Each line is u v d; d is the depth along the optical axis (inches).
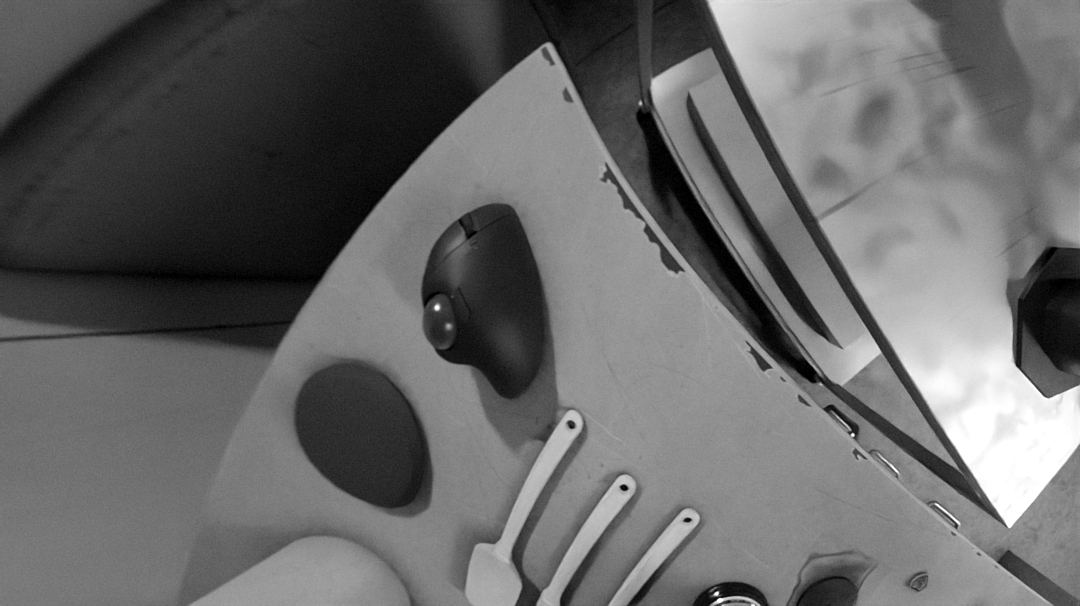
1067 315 16.97
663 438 8.75
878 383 54.18
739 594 11.43
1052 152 15.00
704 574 10.66
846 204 10.09
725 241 27.59
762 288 31.29
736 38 5.38
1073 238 18.06
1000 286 15.77
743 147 22.16
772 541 12.48
